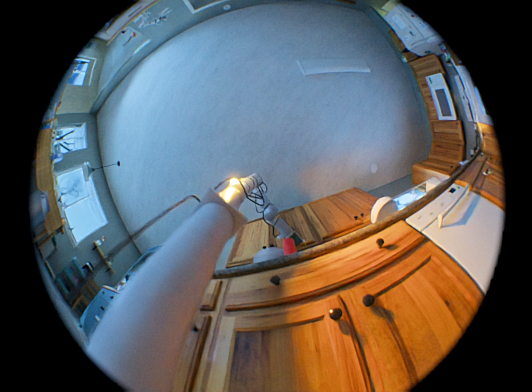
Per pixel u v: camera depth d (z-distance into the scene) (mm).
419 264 224
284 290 374
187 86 1525
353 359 123
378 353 106
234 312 357
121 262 1888
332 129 1738
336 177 1951
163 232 2304
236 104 1655
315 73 1460
